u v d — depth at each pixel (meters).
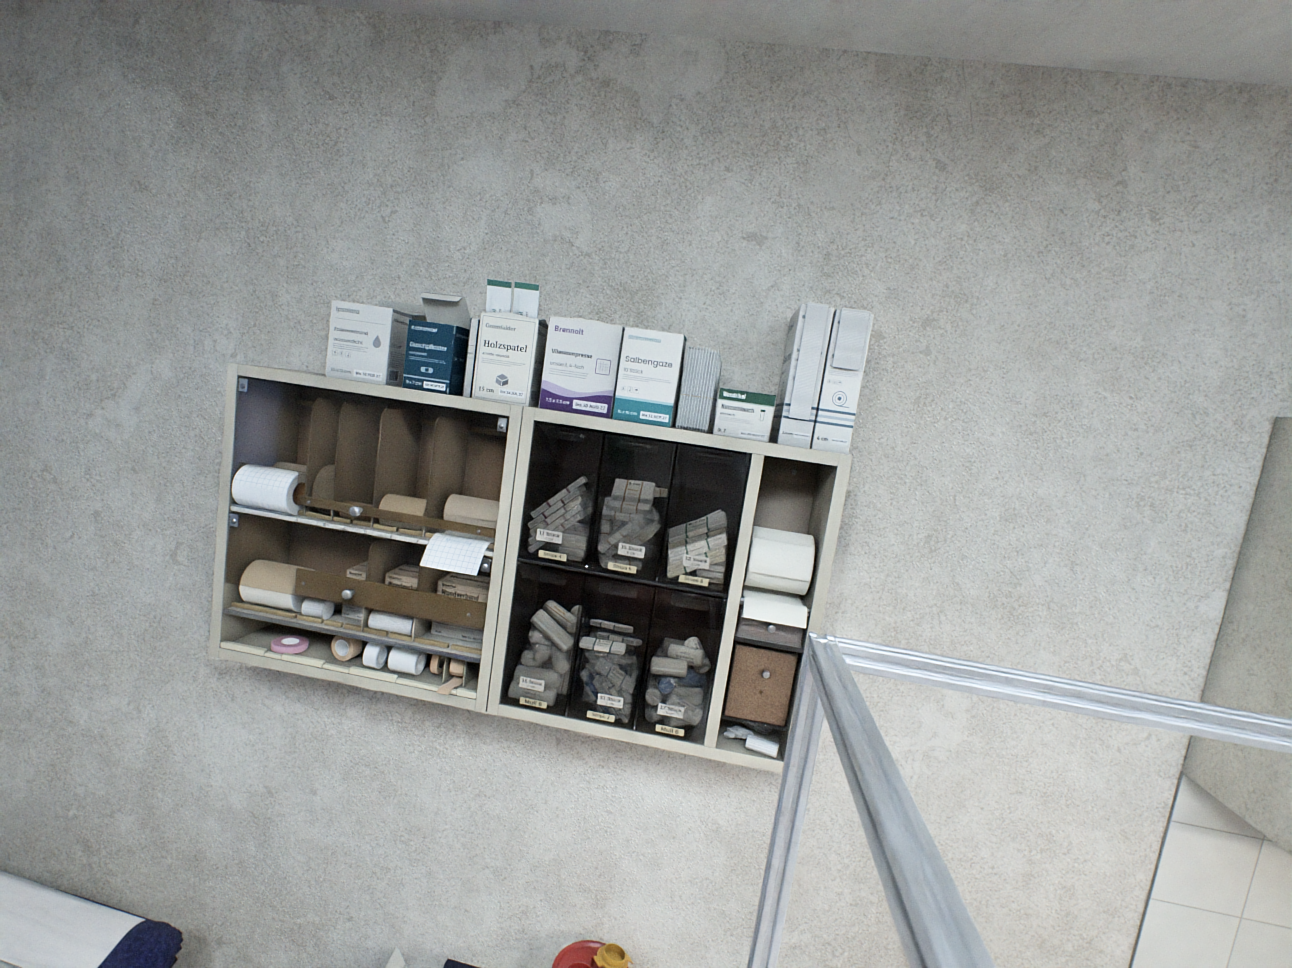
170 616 1.349
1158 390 1.067
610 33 1.117
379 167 1.193
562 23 1.117
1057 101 1.042
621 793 1.262
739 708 1.043
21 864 1.465
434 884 1.336
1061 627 1.125
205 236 1.251
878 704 1.180
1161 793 1.133
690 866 1.260
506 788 1.292
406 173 1.188
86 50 1.242
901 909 0.240
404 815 1.328
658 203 1.137
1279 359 1.040
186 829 1.399
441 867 1.329
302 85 1.195
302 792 1.353
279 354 1.257
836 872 1.223
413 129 1.178
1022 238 1.069
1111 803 1.146
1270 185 1.016
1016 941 1.194
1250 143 1.014
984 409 1.104
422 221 1.194
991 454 1.110
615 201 1.146
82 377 1.316
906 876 0.240
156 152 1.245
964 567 1.136
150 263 1.271
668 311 1.154
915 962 0.217
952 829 1.187
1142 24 0.911
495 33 1.142
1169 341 1.057
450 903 1.336
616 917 1.291
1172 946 1.151
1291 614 0.963
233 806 1.378
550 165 1.154
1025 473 1.107
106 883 1.440
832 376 0.979
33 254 1.301
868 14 0.976
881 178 1.087
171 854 1.410
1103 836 1.154
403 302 1.214
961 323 1.095
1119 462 1.086
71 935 1.169
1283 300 1.030
